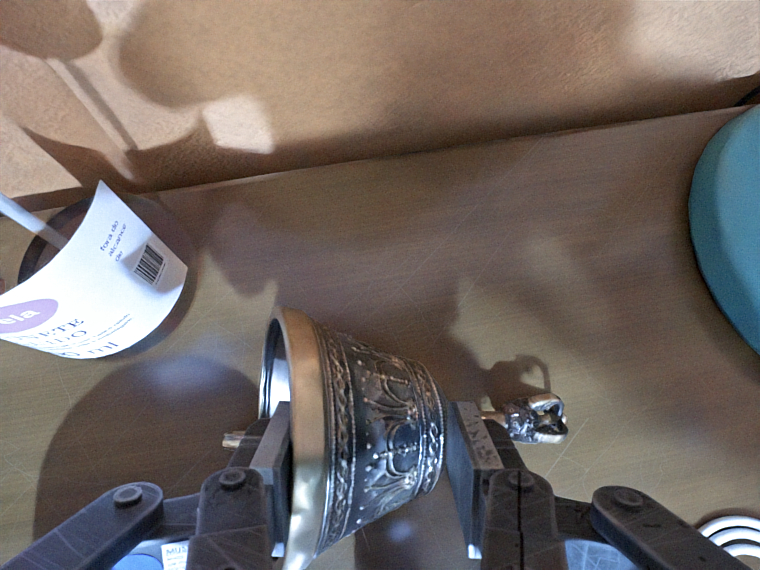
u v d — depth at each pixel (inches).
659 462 7.15
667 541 3.12
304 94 8.07
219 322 7.69
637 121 9.02
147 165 9.10
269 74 7.50
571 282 7.99
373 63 7.68
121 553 3.20
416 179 8.52
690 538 3.14
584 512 3.73
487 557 2.75
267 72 7.45
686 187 8.57
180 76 7.19
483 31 7.44
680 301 7.92
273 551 4.23
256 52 7.04
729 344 7.71
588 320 7.80
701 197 8.00
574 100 9.61
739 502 6.99
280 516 4.16
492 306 7.85
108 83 7.04
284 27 6.71
